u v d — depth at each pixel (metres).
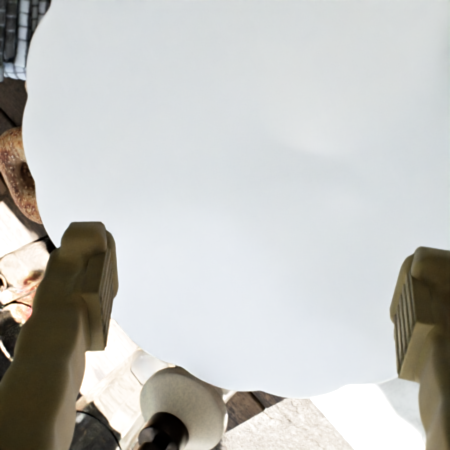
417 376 0.151
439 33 0.206
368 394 0.646
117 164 0.288
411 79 0.215
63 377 0.122
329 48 0.224
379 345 0.261
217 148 0.260
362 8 0.214
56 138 0.299
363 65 0.221
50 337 0.133
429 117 0.217
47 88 0.289
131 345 0.504
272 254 0.268
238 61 0.241
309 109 0.236
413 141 0.223
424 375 0.141
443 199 0.226
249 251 0.273
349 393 0.656
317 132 0.238
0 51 0.388
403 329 0.157
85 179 0.300
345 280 0.257
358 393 0.651
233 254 0.277
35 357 0.128
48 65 0.284
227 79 0.246
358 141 0.232
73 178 0.303
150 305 0.312
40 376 0.121
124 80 0.268
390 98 0.221
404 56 0.213
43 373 0.122
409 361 0.151
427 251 0.165
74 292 0.149
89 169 0.297
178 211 0.282
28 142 0.308
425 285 0.160
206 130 0.260
